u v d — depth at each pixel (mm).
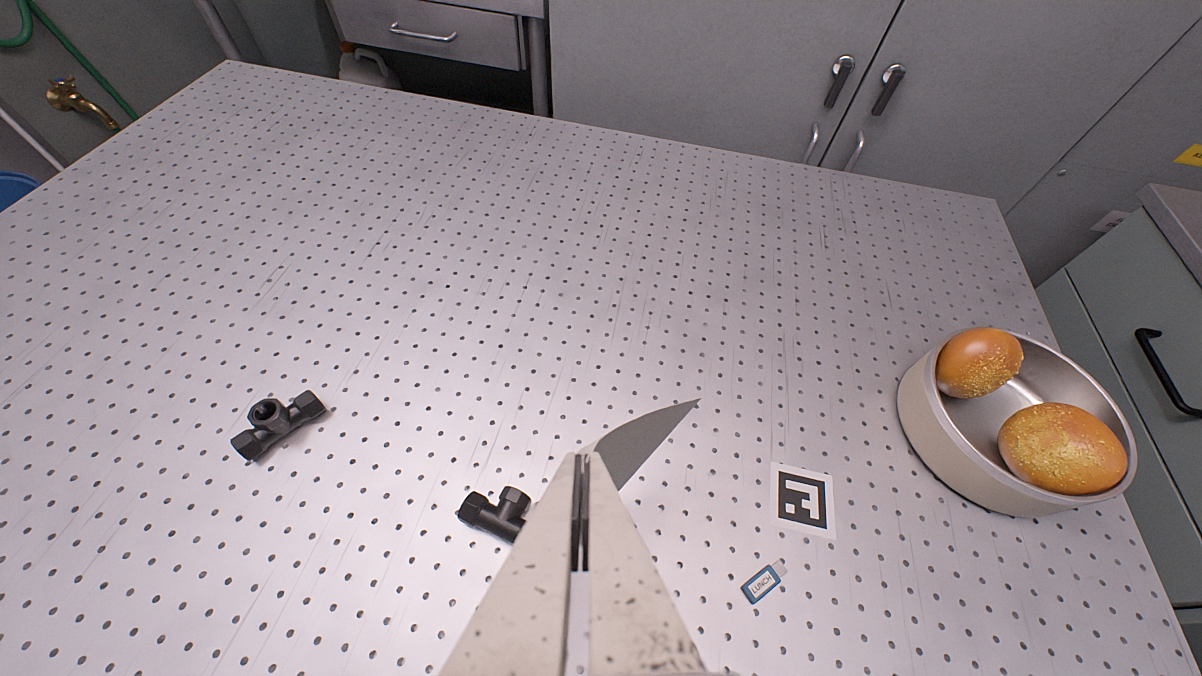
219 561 424
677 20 774
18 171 1169
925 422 507
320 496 462
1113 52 695
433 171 761
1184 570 624
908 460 529
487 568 436
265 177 724
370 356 556
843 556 465
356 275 625
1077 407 486
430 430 509
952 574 462
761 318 632
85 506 442
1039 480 479
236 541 434
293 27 1663
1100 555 483
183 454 476
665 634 85
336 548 437
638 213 737
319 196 708
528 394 542
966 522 493
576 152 818
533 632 85
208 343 551
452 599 423
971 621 439
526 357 571
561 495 126
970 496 494
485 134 831
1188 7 640
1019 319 665
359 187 726
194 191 695
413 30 1050
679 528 469
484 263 654
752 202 773
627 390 555
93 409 496
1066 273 894
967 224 780
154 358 535
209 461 474
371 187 728
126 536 430
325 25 1635
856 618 434
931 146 858
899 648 423
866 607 440
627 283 651
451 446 500
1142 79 720
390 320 588
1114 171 837
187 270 610
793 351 604
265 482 466
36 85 1175
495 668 78
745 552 460
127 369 525
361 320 585
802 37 758
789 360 596
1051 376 552
